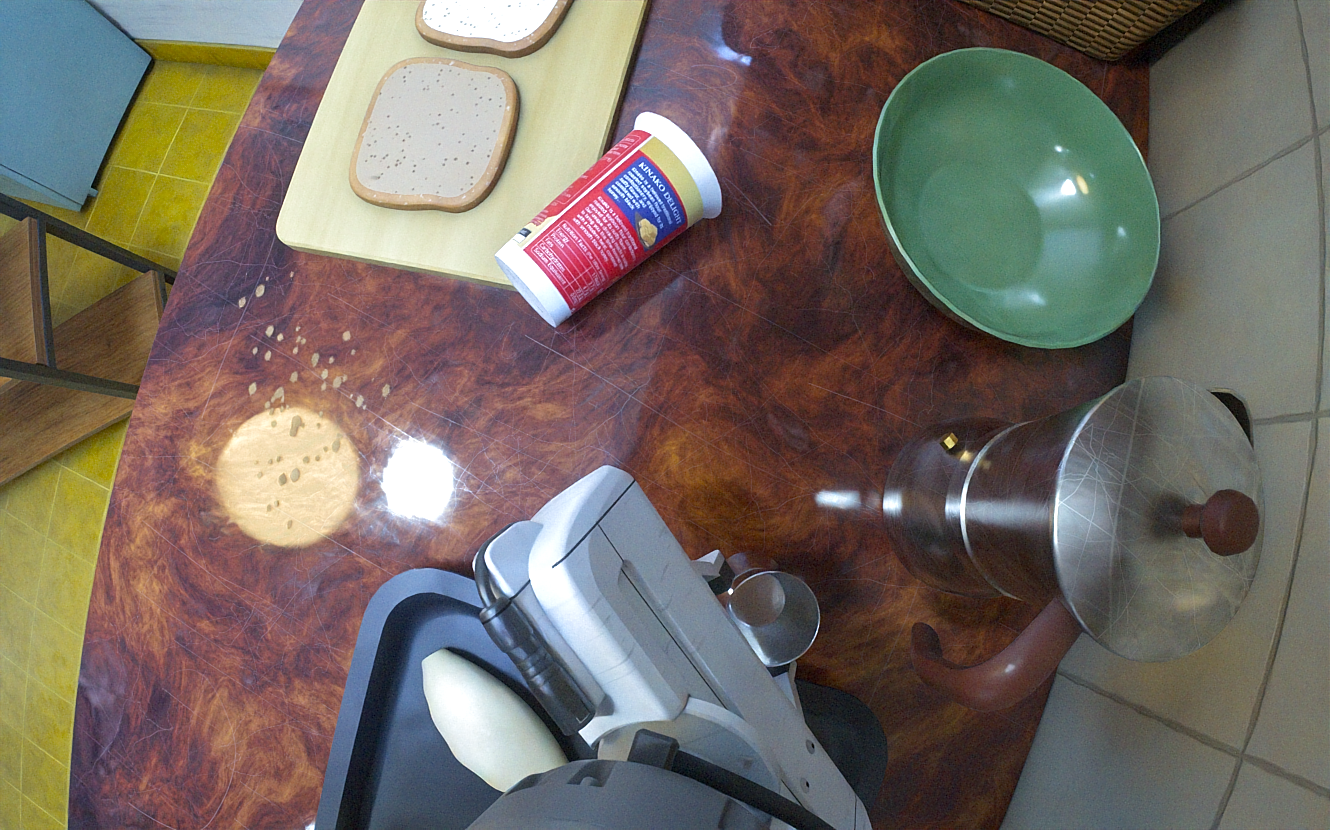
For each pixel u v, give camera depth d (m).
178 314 0.372
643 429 0.358
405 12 0.369
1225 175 0.281
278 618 0.354
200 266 0.374
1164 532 0.171
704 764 0.167
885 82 0.372
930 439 0.324
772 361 0.359
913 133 0.341
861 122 0.370
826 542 0.351
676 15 0.379
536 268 0.297
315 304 0.369
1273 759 0.174
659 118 0.303
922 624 0.262
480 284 0.367
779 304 0.362
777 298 0.362
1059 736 0.315
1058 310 0.332
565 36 0.364
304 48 0.386
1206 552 0.170
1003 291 0.350
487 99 0.351
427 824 0.340
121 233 1.334
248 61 1.320
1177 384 0.184
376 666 0.329
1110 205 0.324
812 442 0.355
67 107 1.155
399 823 0.341
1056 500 0.183
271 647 0.353
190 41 1.268
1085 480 0.180
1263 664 0.197
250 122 0.382
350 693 0.325
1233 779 0.190
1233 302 0.266
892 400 0.356
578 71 0.362
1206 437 0.175
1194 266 0.303
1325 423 0.195
